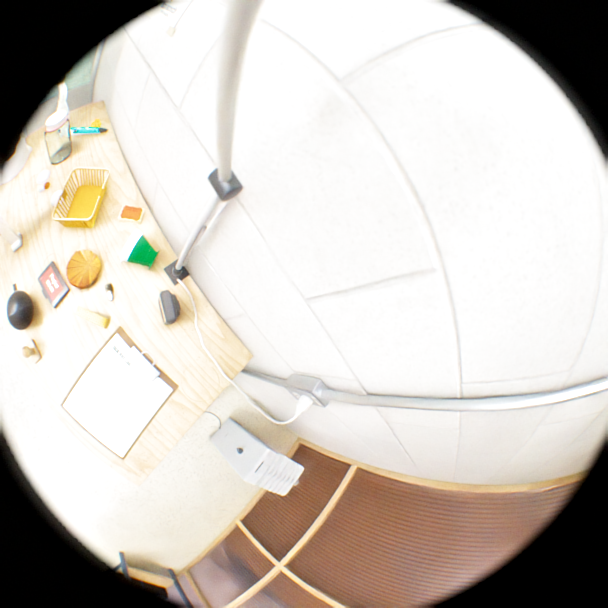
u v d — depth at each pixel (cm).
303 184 19.4
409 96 8.7
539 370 13.4
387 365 30.5
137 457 29.6
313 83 11.1
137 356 37.5
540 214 7.6
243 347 60.2
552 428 13.0
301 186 19.7
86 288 29.9
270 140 17.4
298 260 27.0
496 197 9.9
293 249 26.3
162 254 46.4
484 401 20.9
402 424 41.6
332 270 25.0
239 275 37.6
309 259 25.9
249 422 138.0
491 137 7.1
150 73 12.6
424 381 27.9
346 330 30.7
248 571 49.9
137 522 43.8
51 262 20.7
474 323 17.7
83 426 21.3
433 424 34.5
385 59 6.9
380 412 42.9
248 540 81.3
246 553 67.5
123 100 19.4
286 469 87.4
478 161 9.2
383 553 46.5
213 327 54.7
